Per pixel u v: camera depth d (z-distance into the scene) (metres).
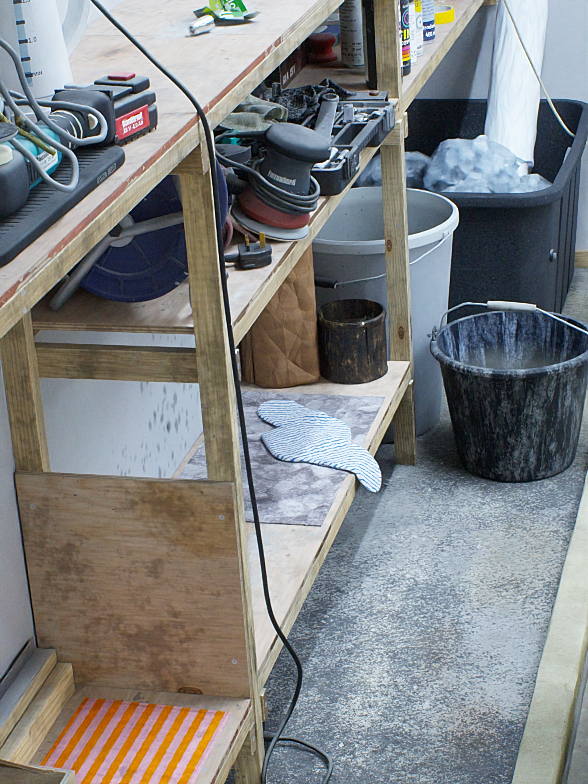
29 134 2.008
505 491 3.750
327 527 3.156
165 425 3.334
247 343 3.697
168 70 2.367
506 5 4.289
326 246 3.778
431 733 2.988
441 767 2.901
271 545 3.110
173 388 3.370
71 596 2.730
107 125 2.166
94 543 2.684
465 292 4.188
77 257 1.983
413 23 3.780
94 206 2.033
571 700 2.986
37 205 1.996
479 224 4.106
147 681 2.757
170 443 3.365
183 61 2.626
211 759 2.590
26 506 2.687
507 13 4.556
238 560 2.638
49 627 2.761
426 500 3.736
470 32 4.744
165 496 2.624
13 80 2.321
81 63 2.655
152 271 2.588
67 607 2.739
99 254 2.571
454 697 3.079
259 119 3.179
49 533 2.696
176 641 2.717
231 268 2.759
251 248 2.759
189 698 2.736
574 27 4.676
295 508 3.221
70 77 2.379
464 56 4.772
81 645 2.760
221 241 2.436
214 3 2.895
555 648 3.130
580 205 4.853
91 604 2.727
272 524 3.178
